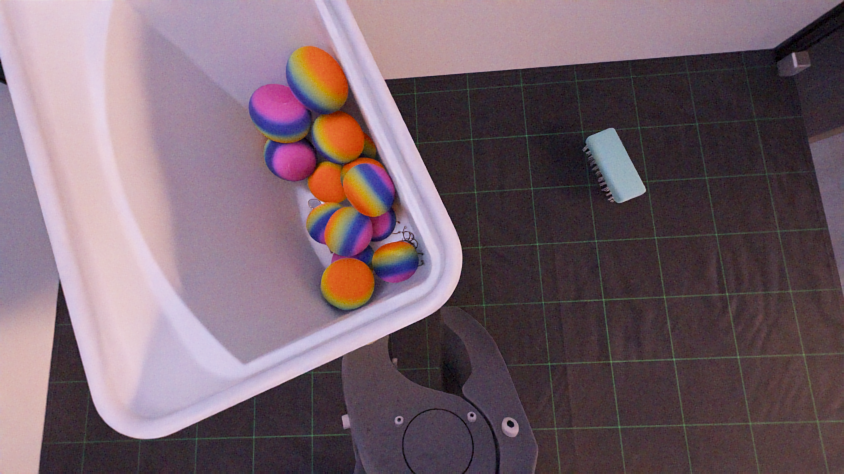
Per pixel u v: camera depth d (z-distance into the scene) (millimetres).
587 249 335
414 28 299
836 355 309
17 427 319
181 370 126
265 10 196
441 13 283
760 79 350
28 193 338
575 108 357
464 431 104
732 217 332
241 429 329
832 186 1111
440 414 110
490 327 330
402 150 114
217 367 130
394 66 351
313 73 215
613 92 357
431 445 99
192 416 105
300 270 273
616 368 318
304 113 248
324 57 222
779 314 317
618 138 323
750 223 330
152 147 170
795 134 340
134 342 121
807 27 320
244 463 324
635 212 338
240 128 256
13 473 314
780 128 342
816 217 327
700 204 335
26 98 126
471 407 113
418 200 126
